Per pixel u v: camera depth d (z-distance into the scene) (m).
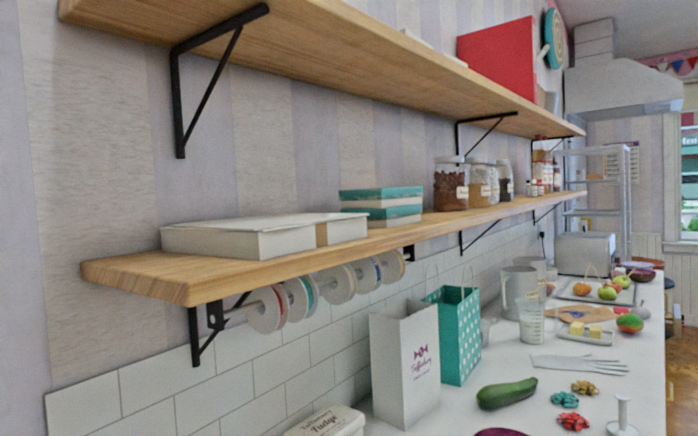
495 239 1.847
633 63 2.869
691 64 3.564
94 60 0.551
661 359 1.155
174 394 0.630
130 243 0.587
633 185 3.906
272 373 0.788
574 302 1.722
